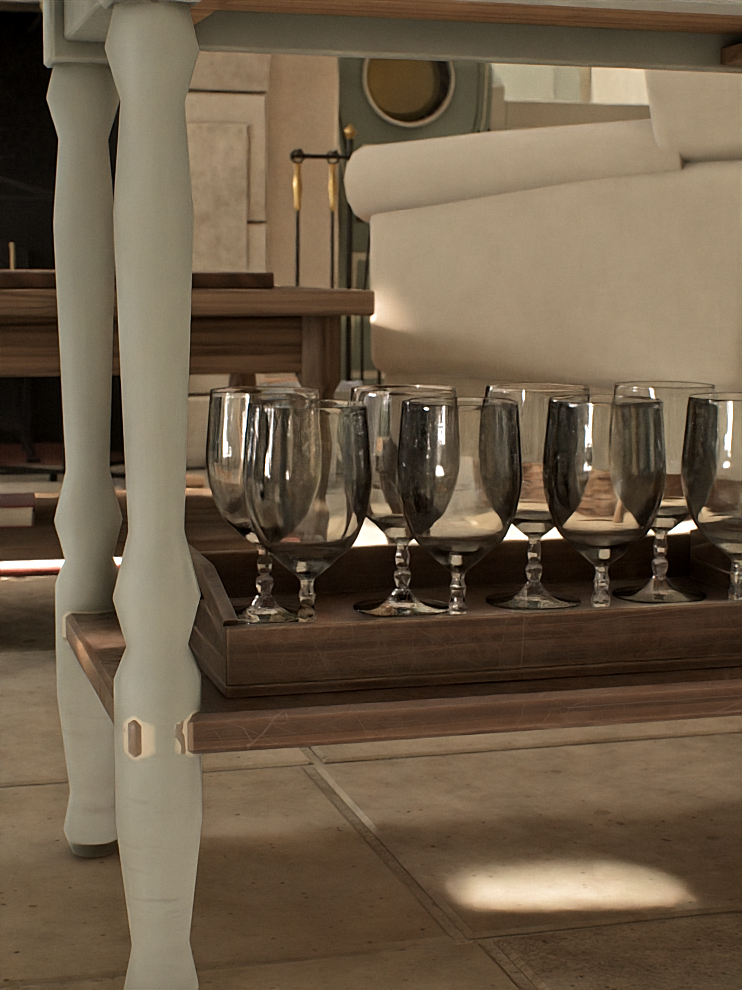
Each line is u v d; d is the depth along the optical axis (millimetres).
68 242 1350
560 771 1668
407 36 1409
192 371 2099
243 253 4012
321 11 1356
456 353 2474
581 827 1501
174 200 1032
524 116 5081
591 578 1490
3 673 2049
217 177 3974
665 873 1388
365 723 1103
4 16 4417
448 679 1153
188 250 1045
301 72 4169
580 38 1450
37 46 4448
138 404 1047
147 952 1091
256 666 1116
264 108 3993
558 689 1144
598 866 1404
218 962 1211
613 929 1272
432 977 1184
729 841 1467
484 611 1359
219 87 3952
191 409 3994
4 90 4439
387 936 1257
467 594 1429
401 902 1324
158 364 1042
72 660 1388
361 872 1389
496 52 1431
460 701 1121
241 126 3975
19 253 4477
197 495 2526
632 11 1343
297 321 2127
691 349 2221
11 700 1923
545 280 2361
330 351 2127
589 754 1726
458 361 2474
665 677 1180
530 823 1511
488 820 1519
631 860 1419
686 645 1198
